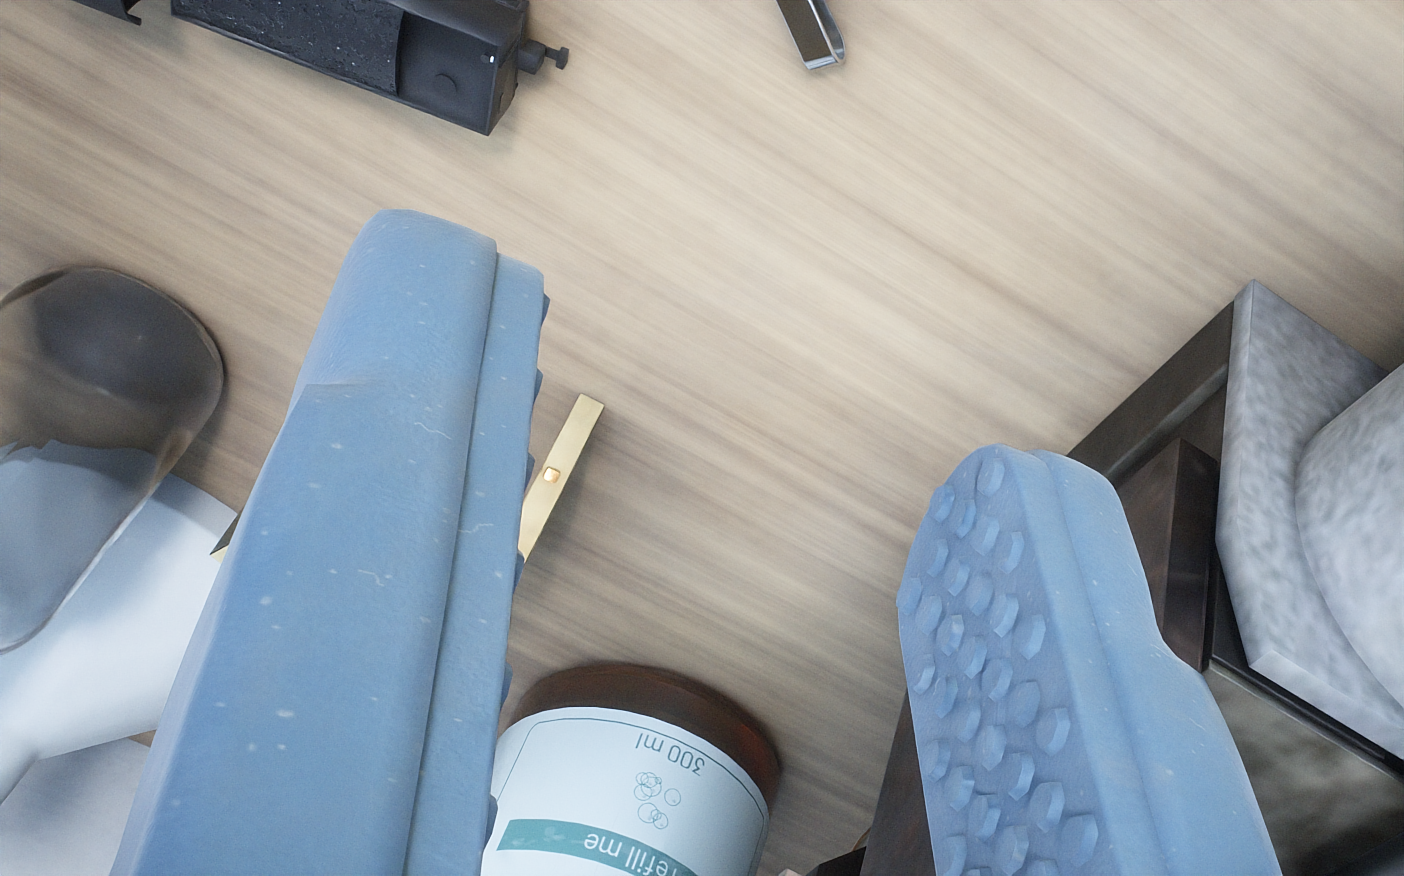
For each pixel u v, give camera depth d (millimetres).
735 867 365
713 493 338
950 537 123
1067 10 252
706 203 288
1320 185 267
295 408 83
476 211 297
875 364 307
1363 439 242
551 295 308
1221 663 229
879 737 386
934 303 295
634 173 286
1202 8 249
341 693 70
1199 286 284
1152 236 278
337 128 289
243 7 251
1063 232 280
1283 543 242
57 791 422
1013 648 109
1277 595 234
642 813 351
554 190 291
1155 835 93
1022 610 109
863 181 279
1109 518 117
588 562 358
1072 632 105
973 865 104
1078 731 98
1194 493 249
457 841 69
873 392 312
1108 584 110
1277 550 240
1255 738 236
